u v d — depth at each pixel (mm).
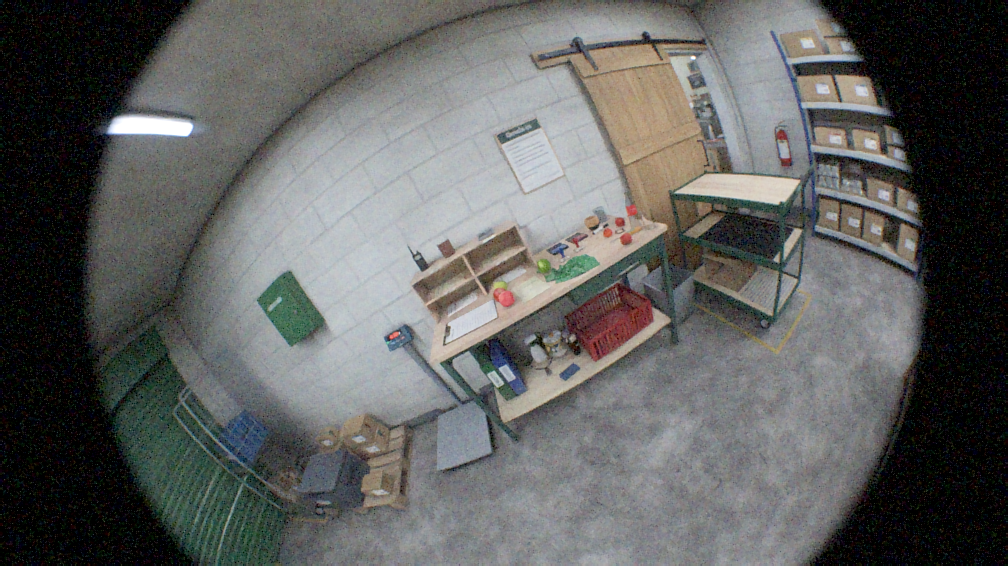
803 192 678
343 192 1307
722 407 910
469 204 1496
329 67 867
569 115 1405
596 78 1278
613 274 1153
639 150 1486
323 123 1119
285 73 654
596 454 1134
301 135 1102
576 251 1353
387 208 1404
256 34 288
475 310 1341
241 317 1358
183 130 292
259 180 1110
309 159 1176
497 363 1416
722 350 1183
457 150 1372
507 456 1386
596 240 1368
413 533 1009
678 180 1637
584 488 984
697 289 1687
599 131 1472
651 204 1660
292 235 1304
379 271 1522
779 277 806
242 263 1244
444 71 1173
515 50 1188
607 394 1458
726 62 1255
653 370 1410
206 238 1067
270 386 1606
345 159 1242
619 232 1291
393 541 958
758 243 1005
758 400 777
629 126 1431
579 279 1104
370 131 1219
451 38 1087
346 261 1454
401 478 1470
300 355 1581
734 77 1308
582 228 1652
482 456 1392
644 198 1633
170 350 875
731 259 1300
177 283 1028
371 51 963
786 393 663
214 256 1139
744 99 1387
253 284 1318
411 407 1933
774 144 1355
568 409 1513
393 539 974
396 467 1468
